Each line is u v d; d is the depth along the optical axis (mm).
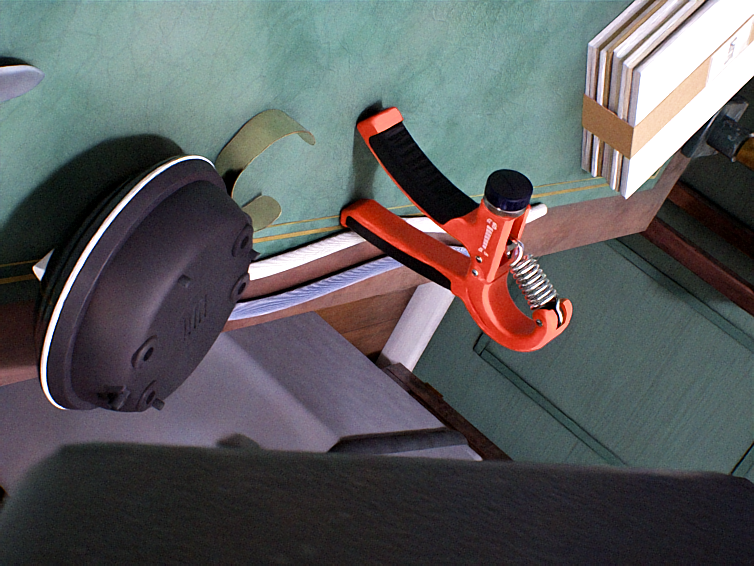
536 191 971
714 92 985
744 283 2179
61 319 523
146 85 559
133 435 1577
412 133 767
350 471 51
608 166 978
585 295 2717
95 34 516
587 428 2755
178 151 606
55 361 533
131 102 559
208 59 580
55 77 515
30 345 617
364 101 703
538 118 890
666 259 2602
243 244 583
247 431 1503
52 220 569
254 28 590
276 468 50
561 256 2738
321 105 674
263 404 1496
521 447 2855
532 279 673
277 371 1541
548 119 903
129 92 554
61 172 554
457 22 724
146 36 539
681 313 2599
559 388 2781
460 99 786
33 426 1650
